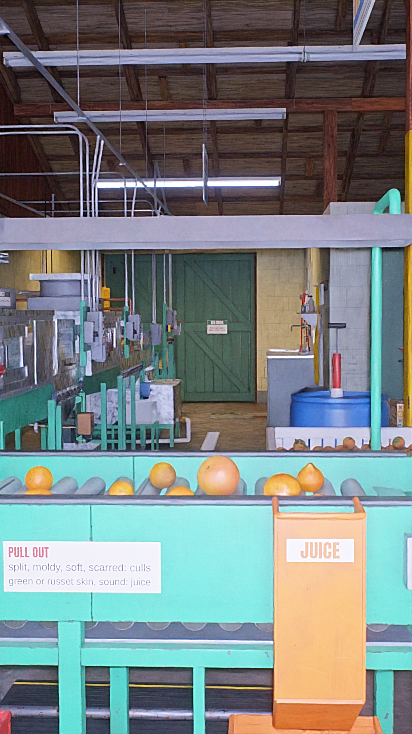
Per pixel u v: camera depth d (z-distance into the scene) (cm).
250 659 207.0
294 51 769.2
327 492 248.9
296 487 231.2
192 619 206.6
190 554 205.8
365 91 1041.3
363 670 188.7
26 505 207.0
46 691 347.3
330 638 188.7
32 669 370.5
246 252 1460.7
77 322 663.1
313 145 1205.6
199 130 1165.0
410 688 349.7
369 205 926.5
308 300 1089.3
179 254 1479.3
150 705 334.2
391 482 273.0
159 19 960.0
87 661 208.9
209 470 244.8
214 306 1483.5
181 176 1292.0
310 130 1161.4
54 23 968.3
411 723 319.9
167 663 208.0
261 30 973.5
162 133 1172.1
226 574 205.6
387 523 203.3
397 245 250.6
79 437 631.5
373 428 277.9
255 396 1463.1
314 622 188.7
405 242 246.9
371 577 204.1
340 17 947.2
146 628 220.0
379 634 215.0
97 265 665.9
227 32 974.8
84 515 206.5
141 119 1008.3
